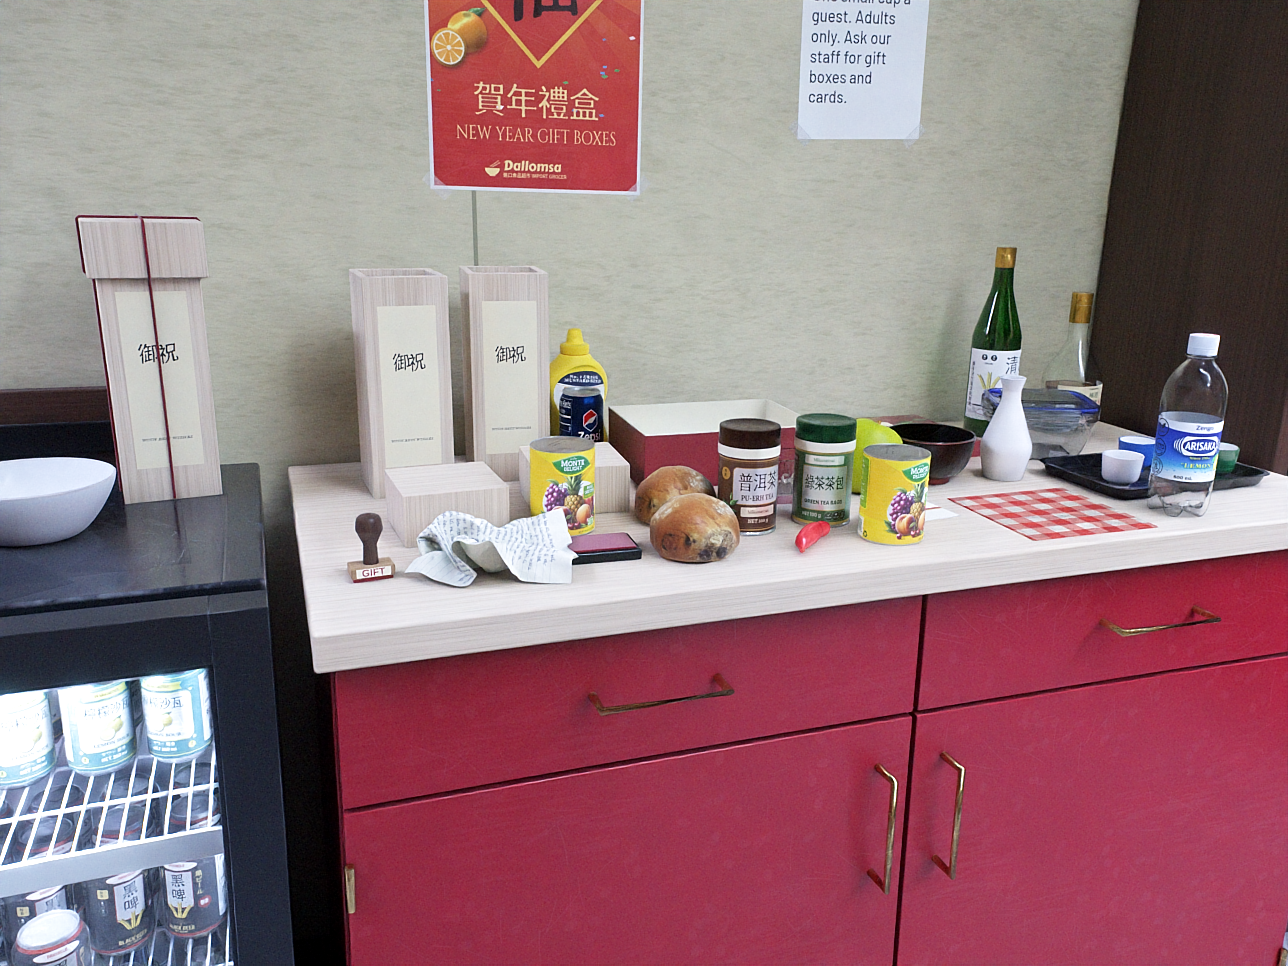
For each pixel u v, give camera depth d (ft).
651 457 4.724
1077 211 6.160
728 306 5.589
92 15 4.370
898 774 4.286
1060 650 4.404
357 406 5.085
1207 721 4.795
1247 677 4.806
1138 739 4.683
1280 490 4.939
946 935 4.599
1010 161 5.931
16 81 4.343
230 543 3.818
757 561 3.934
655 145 5.245
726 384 5.699
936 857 4.445
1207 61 5.547
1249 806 5.027
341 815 3.602
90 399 4.640
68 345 4.627
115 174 4.526
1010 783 4.501
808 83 5.409
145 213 4.596
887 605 4.055
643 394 5.554
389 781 3.553
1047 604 4.318
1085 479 4.894
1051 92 5.906
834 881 4.315
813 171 5.556
